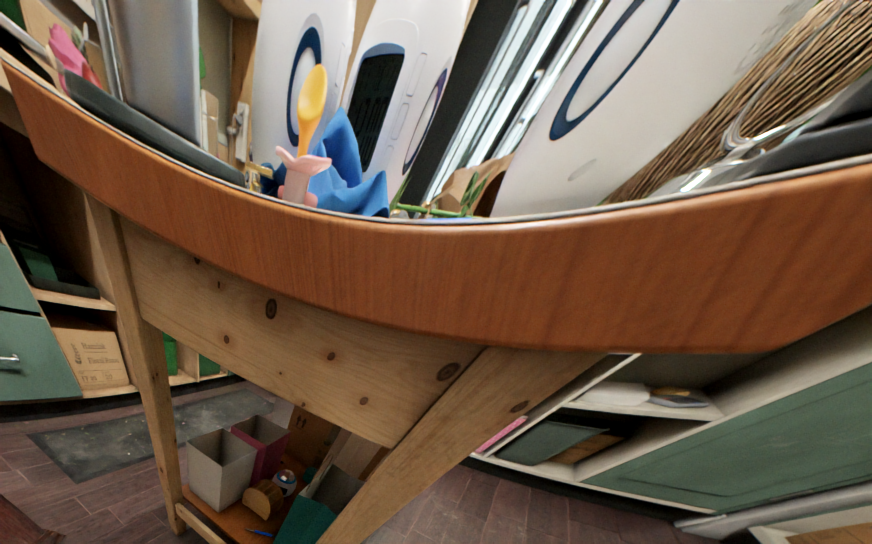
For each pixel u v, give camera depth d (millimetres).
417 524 1372
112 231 382
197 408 1908
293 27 315
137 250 379
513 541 1378
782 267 138
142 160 275
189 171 249
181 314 377
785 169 158
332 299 211
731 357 1605
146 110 335
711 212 138
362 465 704
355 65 334
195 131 351
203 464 732
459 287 172
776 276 139
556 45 2262
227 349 350
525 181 286
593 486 1631
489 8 1727
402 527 1336
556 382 188
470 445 224
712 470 1464
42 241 1390
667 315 149
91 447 1357
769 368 1494
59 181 1224
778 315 142
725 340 147
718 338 147
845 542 1317
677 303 147
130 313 443
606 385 1614
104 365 1524
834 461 1368
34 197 1398
